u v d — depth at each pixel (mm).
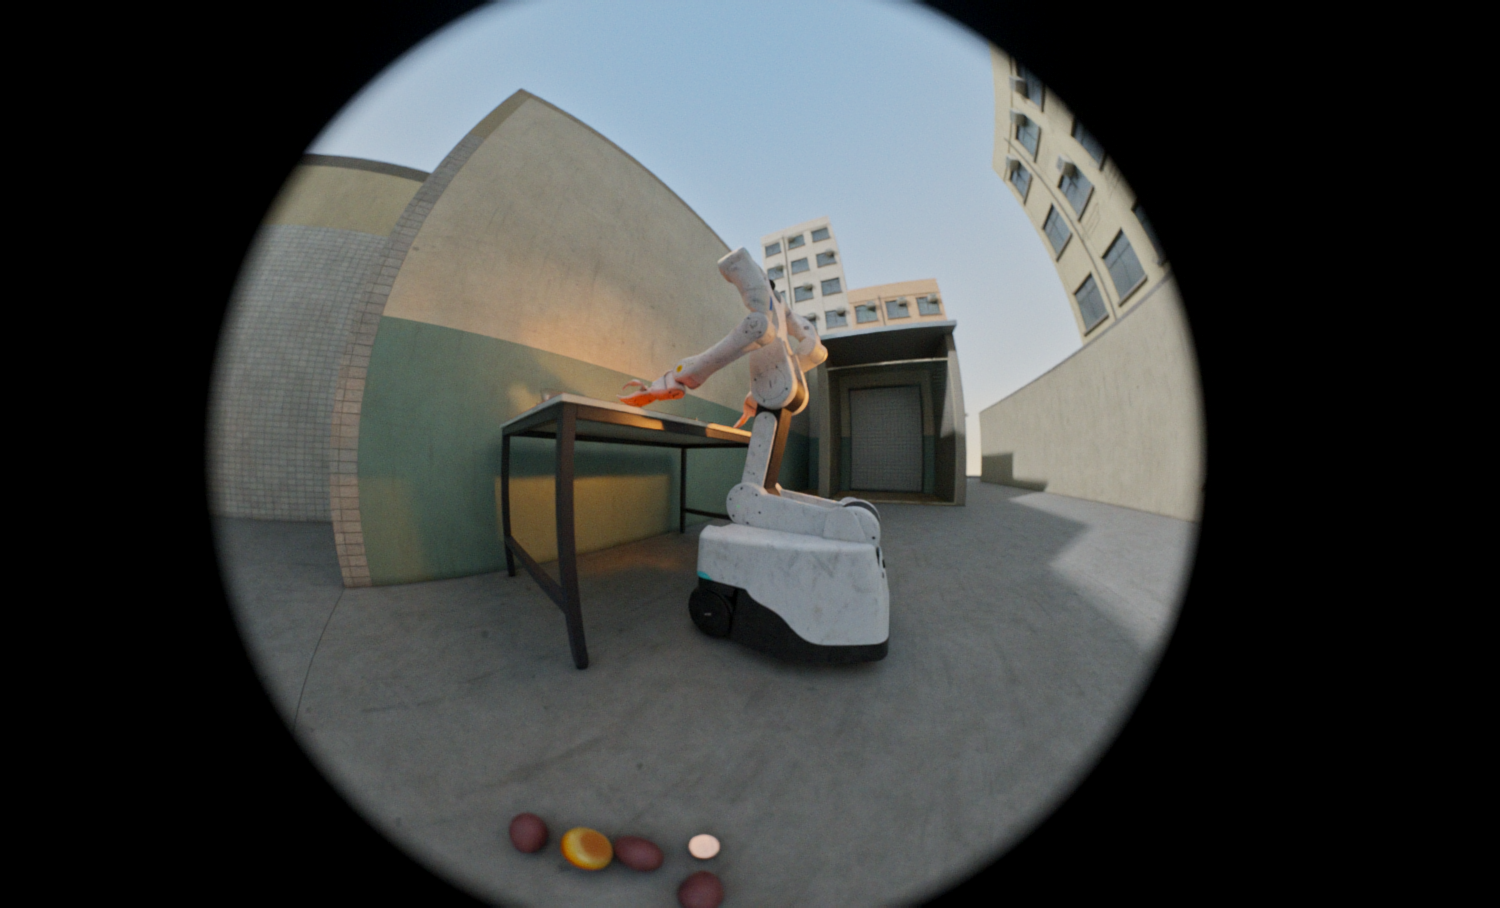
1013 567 811
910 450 4531
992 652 386
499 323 1016
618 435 1370
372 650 252
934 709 308
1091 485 1387
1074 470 1865
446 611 596
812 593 584
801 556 615
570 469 565
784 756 306
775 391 809
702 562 741
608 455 1612
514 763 208
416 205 461
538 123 758
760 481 869
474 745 203
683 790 237
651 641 713
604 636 710
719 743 353
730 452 2845
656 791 230
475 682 371
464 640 502
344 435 453
